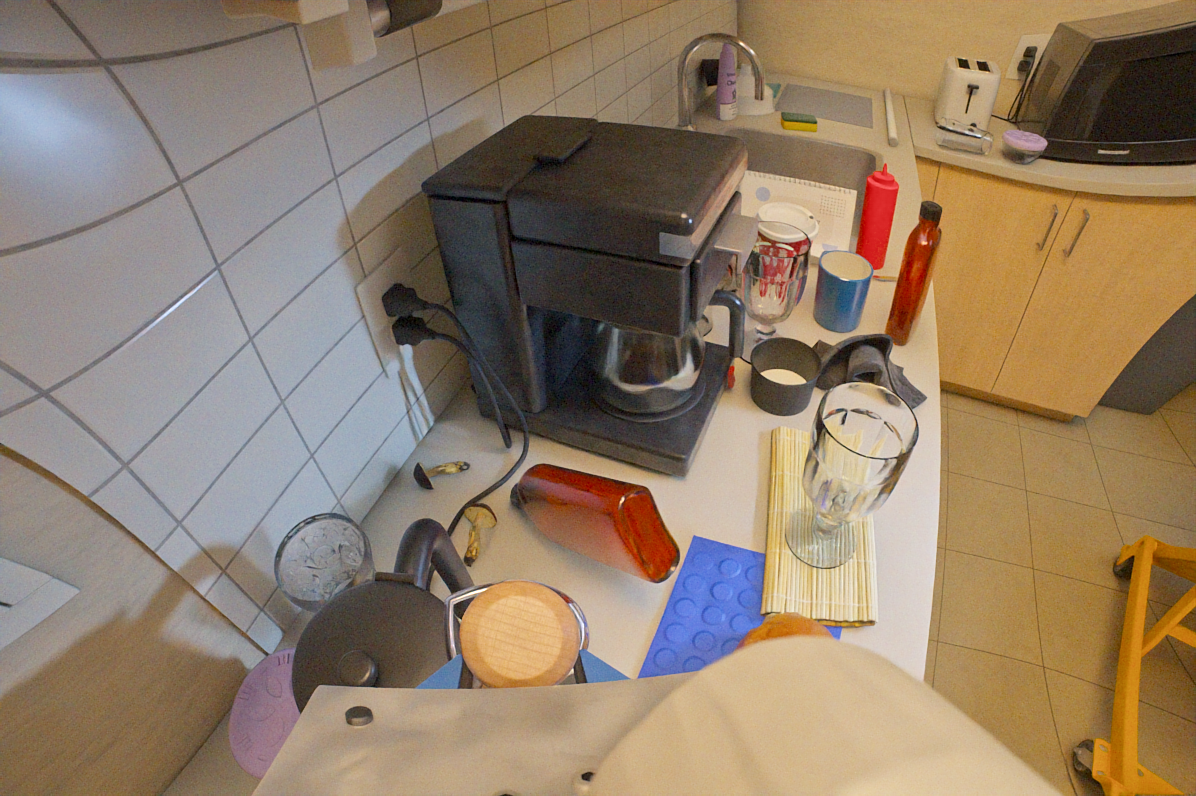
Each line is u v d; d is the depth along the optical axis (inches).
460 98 25.17
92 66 11.64
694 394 27.91
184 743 17.70
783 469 26.07
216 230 15.41
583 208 19.12
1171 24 46.40
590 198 19.06
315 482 22.41
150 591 15.63
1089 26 51.89
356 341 23.22
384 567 24.09
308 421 21.46
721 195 20.56
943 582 58.21
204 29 13.33
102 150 11.99
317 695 4.51
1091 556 57.67
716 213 20.32
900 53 66.94
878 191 33.95
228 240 15.96
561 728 4.30
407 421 27.80
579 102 36.34
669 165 20.66
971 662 51.07
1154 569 56.11
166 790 17.39
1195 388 75.99
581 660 6.94
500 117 28.68
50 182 11.37
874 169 51.69
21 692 13.47
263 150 16.20
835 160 55.60
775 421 28.78
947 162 55.34
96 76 11.70
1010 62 62.03
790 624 19.00
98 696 14.89
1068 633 51.77
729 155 21.35
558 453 28.21
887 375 28.03
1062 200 52.80
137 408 14.11
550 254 20.96
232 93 14.48
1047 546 59.27
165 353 14.67
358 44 9.41
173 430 15.42
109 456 13.57
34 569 12.73
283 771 3.47
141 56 12.29
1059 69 52.14
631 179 19.90
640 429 26.74
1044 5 57.95
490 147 23.07
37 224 11.33
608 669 6.64
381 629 12.93
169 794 17.30
